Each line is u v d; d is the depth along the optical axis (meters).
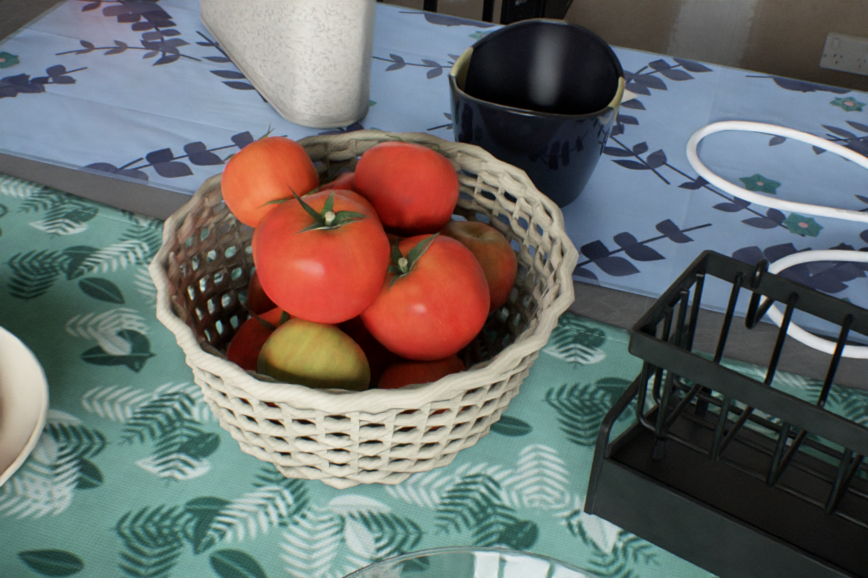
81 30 0.978
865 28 2.613
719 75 0.998
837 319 0.561
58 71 0.916
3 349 0.583
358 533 0.557
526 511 0.577
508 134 0.740
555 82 0.861
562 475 0.599
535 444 0.616
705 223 0.804
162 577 0.528
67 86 0.897
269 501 0.570
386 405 0.514
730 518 0.534
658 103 0.947
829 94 0.984
